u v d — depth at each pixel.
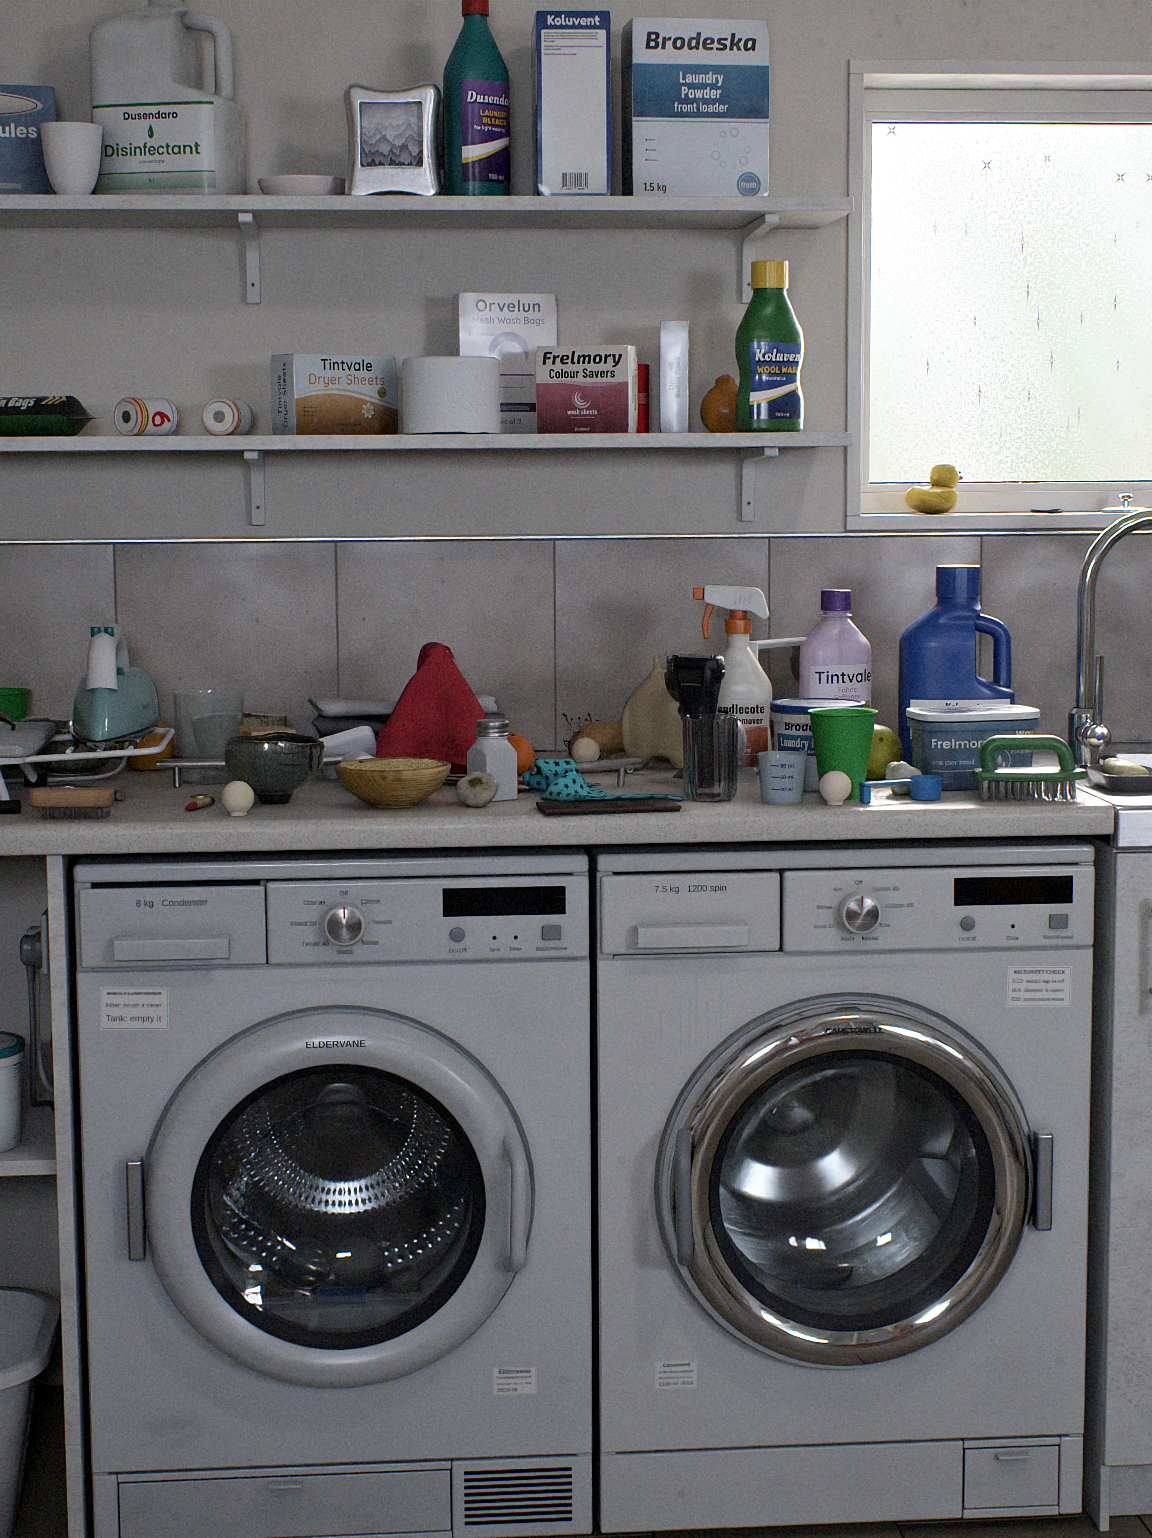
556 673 3.505
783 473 3.507
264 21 3.374
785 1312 2.977
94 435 3.420
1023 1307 3.039
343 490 3.458
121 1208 2.929
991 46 3.460
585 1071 2.957
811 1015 2.936
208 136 3.203
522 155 3.424
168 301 3.407
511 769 3.008
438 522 3.475
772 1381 3.023
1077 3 3.463
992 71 3.452
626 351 3.249
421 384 3.220
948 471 3.563
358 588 3.466
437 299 3.438
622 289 3.457
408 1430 2.992
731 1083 2.926
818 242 3.472
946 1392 3.044
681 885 2.935
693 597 3.230
